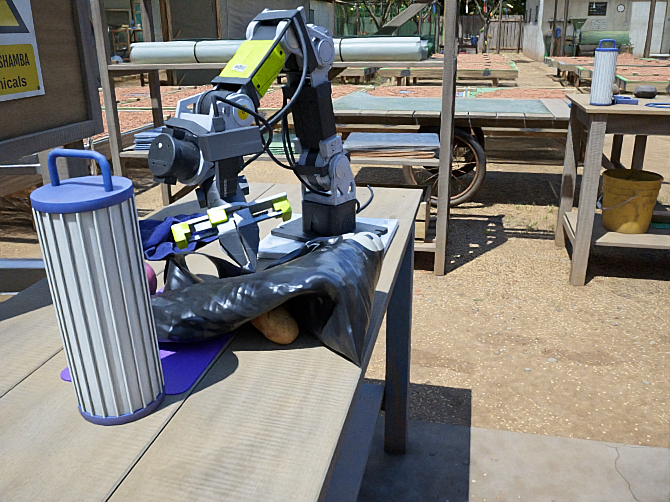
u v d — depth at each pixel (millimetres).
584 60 12591
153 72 3263
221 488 501
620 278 2746
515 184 4446
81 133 1057
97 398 574
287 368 681
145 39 3207
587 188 2521
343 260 714
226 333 709
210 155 680
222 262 877
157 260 1014
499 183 4481
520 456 1602
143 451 549
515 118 3524
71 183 552
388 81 13743
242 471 520
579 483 1498
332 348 709
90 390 572
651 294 2574
